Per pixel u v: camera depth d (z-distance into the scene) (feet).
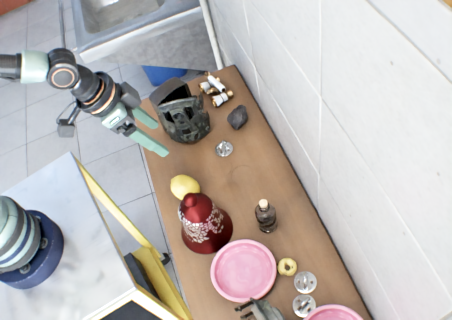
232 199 2.833
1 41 9.703
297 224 2.633
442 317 1.300
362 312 2.240
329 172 2.043
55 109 7.710
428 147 1.016
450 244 1.073
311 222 2.620
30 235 2.529
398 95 1.070
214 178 2.959
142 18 3.948
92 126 7.224
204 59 4.534
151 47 4.174
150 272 4.675
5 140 7.537
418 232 1.259
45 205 3.037
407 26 0.895
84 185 3.067
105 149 6.850
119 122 2.028
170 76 7.338
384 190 1.436
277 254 2.547
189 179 2.803
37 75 1.694
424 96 0.944
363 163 1.529
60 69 1.722
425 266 1.293
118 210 4.077
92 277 2.623
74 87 1.821
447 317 1.260
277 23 1.895
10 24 10.098
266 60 2.426
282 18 1.789
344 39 1.263
